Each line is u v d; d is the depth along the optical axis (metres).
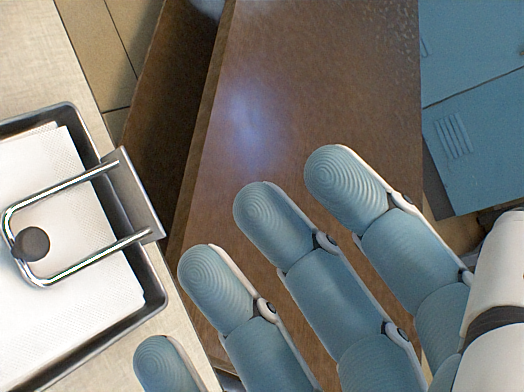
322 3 1.297
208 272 0.147
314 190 0.142
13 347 0.310
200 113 0.974
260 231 0.150
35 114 0.355
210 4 1.479
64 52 0.414
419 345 1.186
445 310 0.118
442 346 0.112
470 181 2.174
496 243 0.098
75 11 1.383
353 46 1.338
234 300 0.147
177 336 0.415
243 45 1.056
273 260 0.151
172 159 1.248
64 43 0.416
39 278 0.324
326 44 1.257
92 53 1.385
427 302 0.123
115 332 0.364
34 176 0.347
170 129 1.268
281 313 0.933
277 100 1.080
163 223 1.185
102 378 0.365
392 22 1.525
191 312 0.811
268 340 0.143
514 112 2.011
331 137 1.169
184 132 1.294
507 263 0.088
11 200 0.333
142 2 1.547
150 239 0.375
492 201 2.145
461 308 0.116
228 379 0.980
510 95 2.003
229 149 0.955
